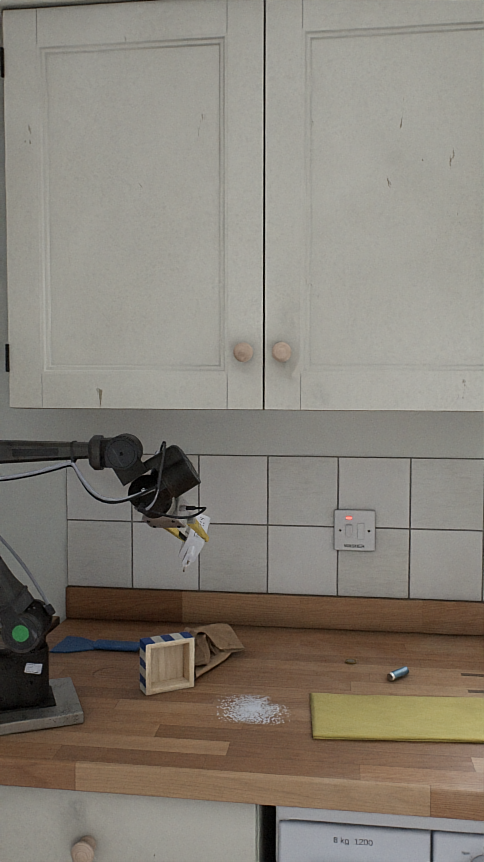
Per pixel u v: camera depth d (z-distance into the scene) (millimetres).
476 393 1277
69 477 1707
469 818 1002
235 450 1662
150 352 1355
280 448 1648
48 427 1714
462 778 1033
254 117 1297
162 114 1326
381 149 1281
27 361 1376
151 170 1335
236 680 1366
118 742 1134
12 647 1193
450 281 1280
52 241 1366
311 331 1315
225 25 1295
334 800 1025
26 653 1204
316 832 1089
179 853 1081
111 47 1327
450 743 1132
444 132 1267
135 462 1193
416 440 1609
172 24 1306
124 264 1351
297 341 1311
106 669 1417
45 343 1374
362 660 1463
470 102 1258
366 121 1282
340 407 1308
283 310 1310
